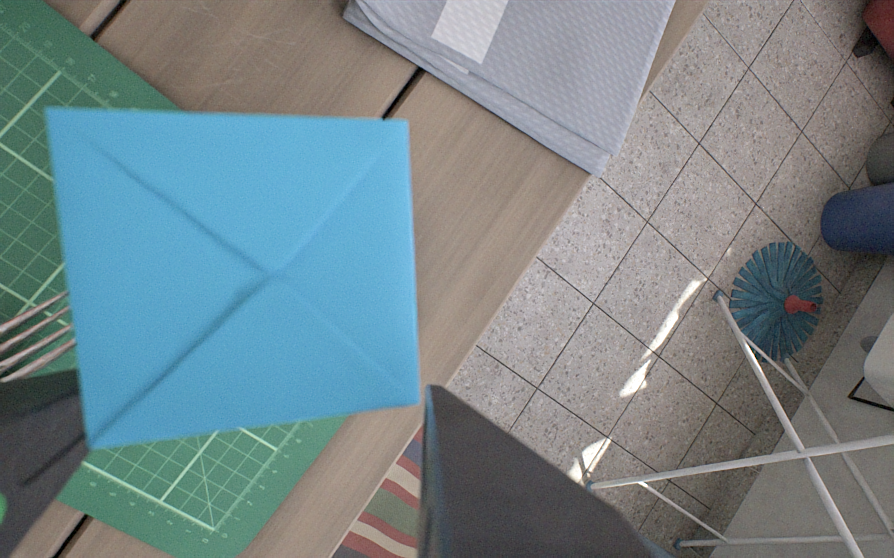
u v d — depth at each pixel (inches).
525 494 2.30
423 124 8.85
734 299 52.92
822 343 55.71
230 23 7.77
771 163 52.63
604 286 47.85
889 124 57.52
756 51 50.57
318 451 8.73
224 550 8.41
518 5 8.90
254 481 8.45
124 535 8.01
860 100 55.70
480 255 9.43
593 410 48.78
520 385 46.01
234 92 7.88
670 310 50.46
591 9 9.36
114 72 7.26
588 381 48.27
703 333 52.08
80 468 7.63
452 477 2.39
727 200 51.31
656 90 47.37
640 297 49.17
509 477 2.47
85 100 7.19
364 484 9.17
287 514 8.79
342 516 9.10
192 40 7.63
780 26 51.20
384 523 42.99
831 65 53.86
